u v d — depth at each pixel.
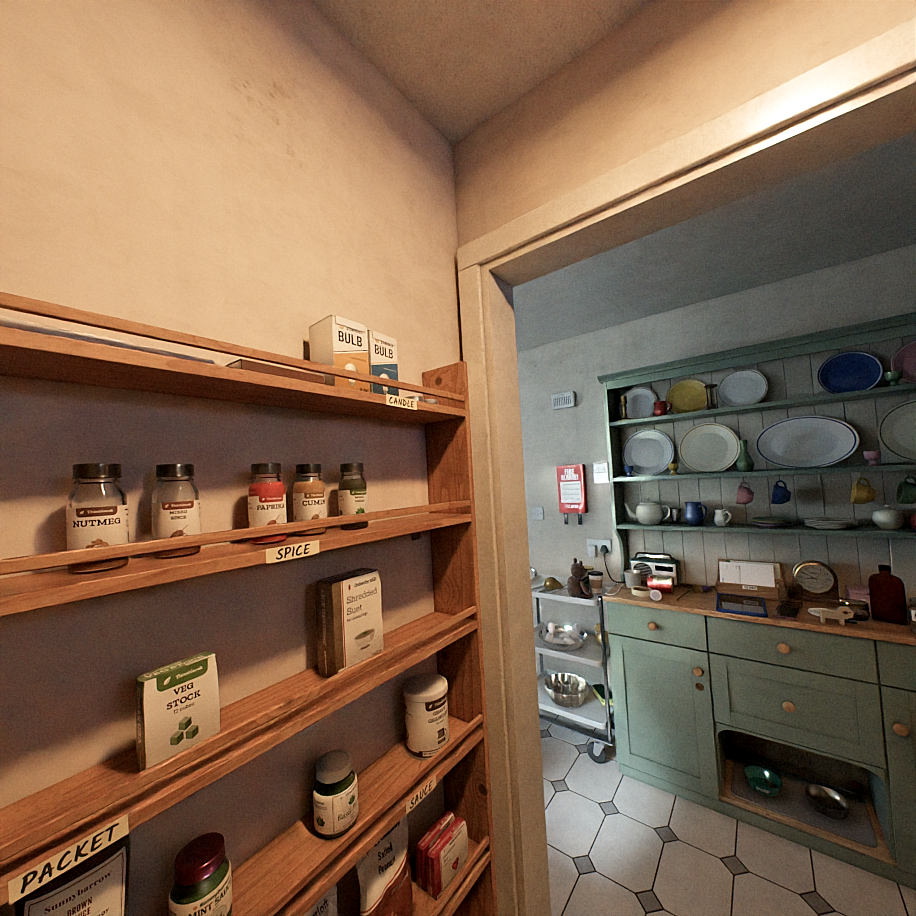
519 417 1.010
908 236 1.571
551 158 0.857
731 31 0.660
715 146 0.646
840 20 0.579
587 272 1.717
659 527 2.038
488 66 0.833
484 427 0.925
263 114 0.616
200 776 0.392
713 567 2.045
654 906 1.357
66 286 0.424
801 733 1.538
